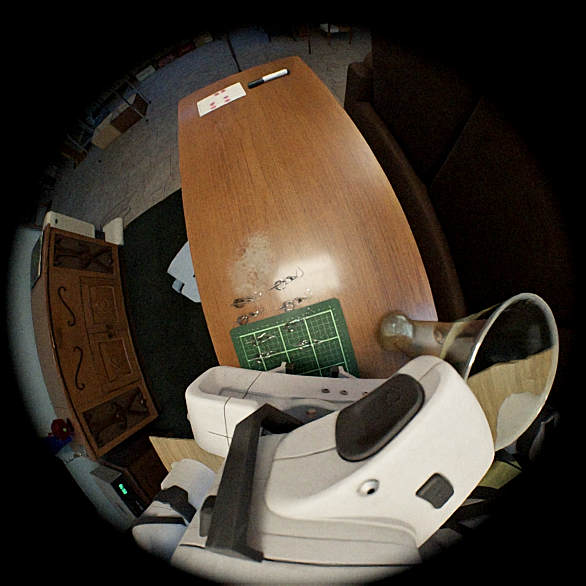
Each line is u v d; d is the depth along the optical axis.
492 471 0.441
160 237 1.193
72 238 0.758
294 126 0.326
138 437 1.050
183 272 1.154
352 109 0.702
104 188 1.322
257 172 0.337
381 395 0.053
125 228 1.248
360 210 0.314
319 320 0.323
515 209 0.225
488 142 0.208
